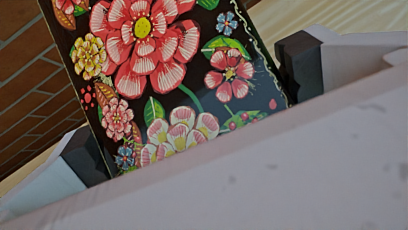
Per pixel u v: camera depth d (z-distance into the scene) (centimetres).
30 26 45.6
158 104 6.9
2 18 41.3
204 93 6.6
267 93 6.4
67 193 7.3
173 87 6.8
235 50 6.5
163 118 6.8
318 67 6.5
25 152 90.8
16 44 47.3
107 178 7.8
